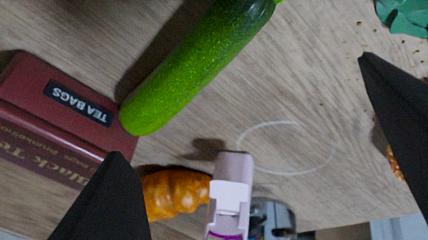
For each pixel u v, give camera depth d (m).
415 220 1.437
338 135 0.321
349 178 0.378
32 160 0.309
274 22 0.233
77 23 0.258
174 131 0.353
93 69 0.295
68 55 0.286
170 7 0.235
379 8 0.211
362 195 0.404
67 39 0.272
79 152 0.286
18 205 0.421
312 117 0.306
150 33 0.256
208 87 0.294
